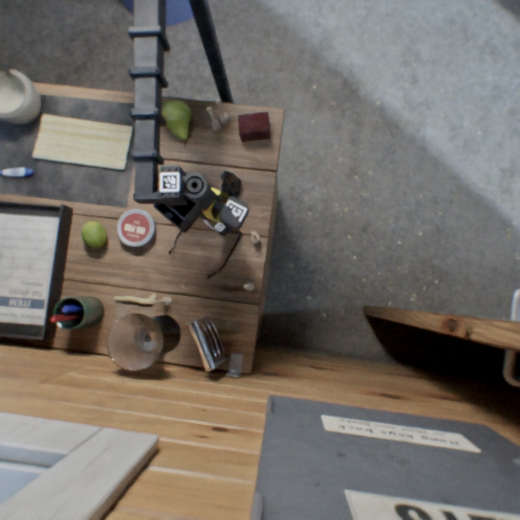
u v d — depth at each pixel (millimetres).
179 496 397
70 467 389
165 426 584
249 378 975
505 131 1801
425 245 1761
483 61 1838
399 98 1835
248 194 1048
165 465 460
